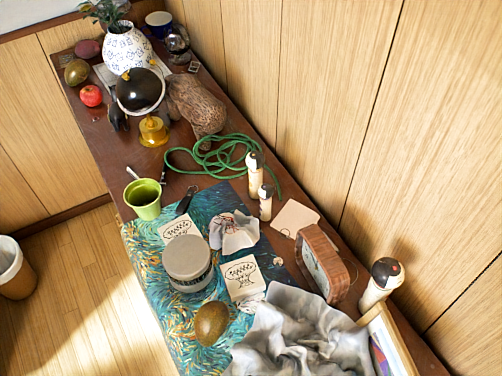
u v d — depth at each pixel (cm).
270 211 107.1
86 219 224.1
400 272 78.8
